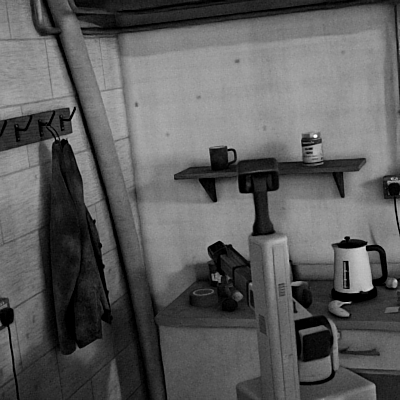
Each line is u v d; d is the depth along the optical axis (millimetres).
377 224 3317
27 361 2764
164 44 3463
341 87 3248
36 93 2876
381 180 3273
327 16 3208
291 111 3338
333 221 3377
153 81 3516
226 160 3346
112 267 3405
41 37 2921
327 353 2459
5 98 2690
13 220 2711
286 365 2272
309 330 2437
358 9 3162
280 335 2251
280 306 2238
